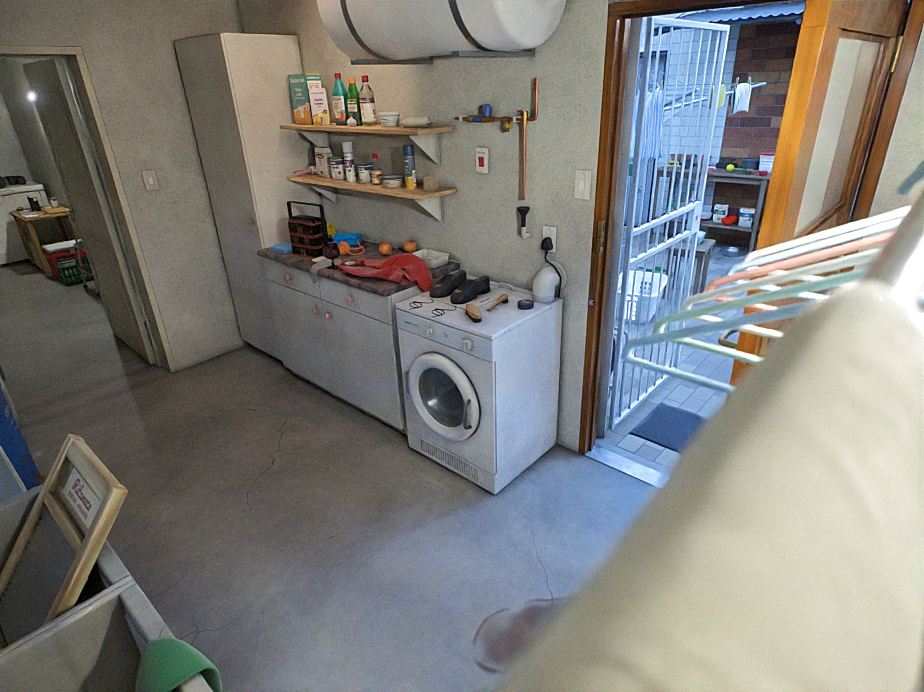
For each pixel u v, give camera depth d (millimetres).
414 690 1789
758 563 72
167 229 3611
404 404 2968
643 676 58
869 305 145
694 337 4110
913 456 115
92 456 1311
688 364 3730
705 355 3841
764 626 66
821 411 103
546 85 2306
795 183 1097
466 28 1980
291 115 3374
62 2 2935
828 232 724
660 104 3672
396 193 2786
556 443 2971
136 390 3666
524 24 1921
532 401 2630
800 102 1020
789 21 5263
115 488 1188
